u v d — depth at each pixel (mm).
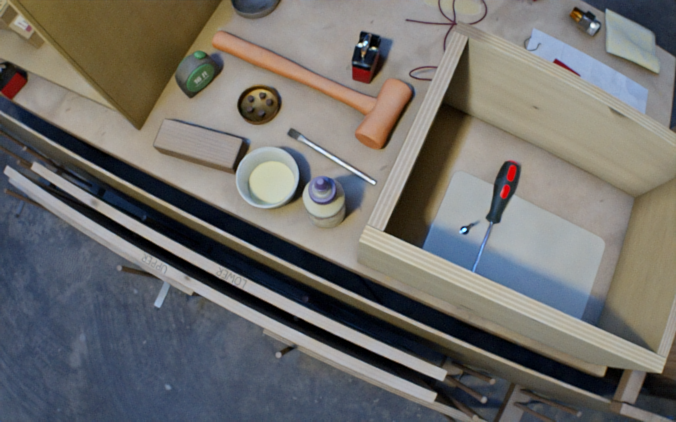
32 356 1352
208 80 741
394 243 491
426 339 970
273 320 785
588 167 689
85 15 488
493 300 476
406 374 896
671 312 464
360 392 1324
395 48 761
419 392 753
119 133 741
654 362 452
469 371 1081
